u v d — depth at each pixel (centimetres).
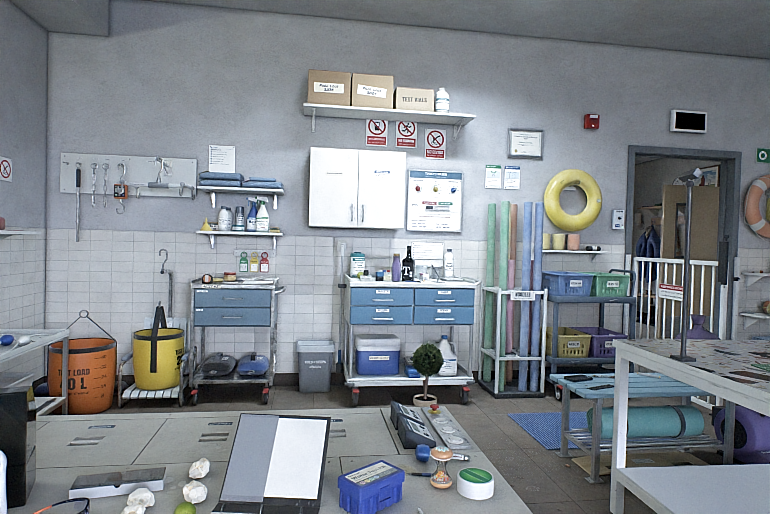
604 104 444.8
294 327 408.2
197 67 392.3
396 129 416.7
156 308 359.5
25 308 353.2
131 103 385.7
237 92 397.3
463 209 427.6
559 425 332.8
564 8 379.5
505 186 432.1
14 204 337.6
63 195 380.0
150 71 387.2
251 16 397.5
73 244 381.5
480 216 430.1
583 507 229.8
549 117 437.3
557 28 414.7
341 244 392.4
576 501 235.1
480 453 185.5
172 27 388.8
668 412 273.9
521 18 398.2
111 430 198.1
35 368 368.3
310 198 381.0
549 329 431.4
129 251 387.8
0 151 321.0
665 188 663.3
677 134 456.4
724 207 473.9
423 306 368.1
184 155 392.5
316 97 378.3
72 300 382.4
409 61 417.5
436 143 422.1
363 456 180.1
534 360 395.9
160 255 367.4
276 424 160.9
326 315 411.8
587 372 418.2
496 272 433.0
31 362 362.6
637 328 750.1
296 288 407.6
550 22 403.9
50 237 379.0
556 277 394.8
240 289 357.7
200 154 394.2
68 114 379.2
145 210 389.1
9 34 327.5
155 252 390.7
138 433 195.8
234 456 154.2
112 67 383.0
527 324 394.1
